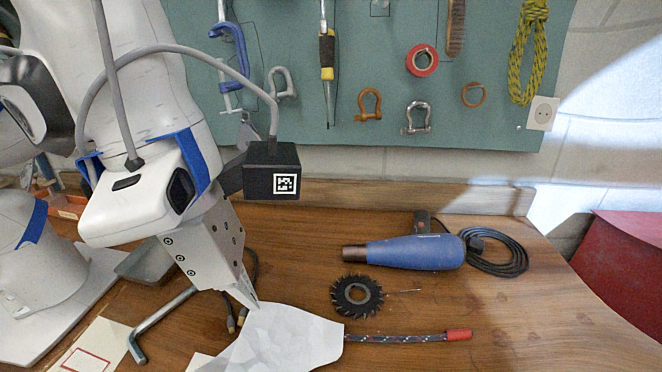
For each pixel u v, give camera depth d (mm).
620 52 346
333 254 492
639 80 360
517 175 533
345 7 415
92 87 102
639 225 409
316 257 486
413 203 609
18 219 286
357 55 456
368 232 554
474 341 291
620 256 407
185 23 478
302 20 441
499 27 369
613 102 386
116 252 491
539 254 426
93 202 119
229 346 312
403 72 455
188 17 470
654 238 369
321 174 644
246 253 506
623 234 405
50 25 88
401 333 322
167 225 116
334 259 478
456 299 364
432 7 383
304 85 506
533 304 323
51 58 99
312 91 510
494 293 361
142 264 462
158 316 343
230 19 461
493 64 406
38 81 105
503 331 294
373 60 455
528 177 528
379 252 431
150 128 132
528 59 381
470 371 253
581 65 373
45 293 324
